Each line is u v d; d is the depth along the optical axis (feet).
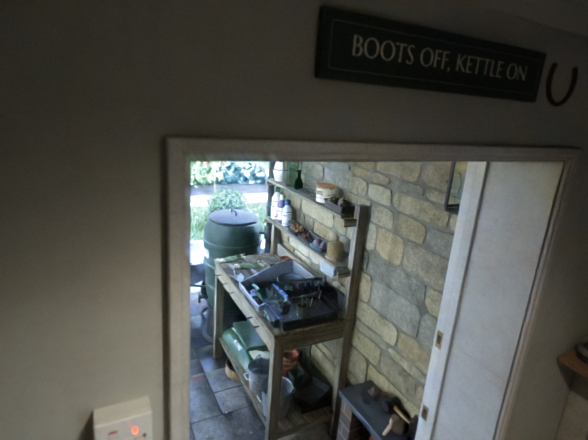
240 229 10.727
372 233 7.413
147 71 1.810
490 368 4.344
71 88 1.692
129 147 1.861
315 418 8.306
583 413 4.861
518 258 3.986
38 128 1.676
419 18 2.425
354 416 7.088
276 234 10.778
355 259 7.592
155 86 1.842
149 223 2.000
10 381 1.896
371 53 2.273
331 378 8.995
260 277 9.063
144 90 1.825
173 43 1.828
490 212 4.232
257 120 2.118
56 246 1.830
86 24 1.656
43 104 1.662
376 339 7.492
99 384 2.107
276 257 10.735
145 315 2.122
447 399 4.905
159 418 2.335
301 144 2.204
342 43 2.171
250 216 11.285
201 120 1.982
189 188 2.043
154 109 1.867
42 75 1.633
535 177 3.789
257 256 10.697
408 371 6.769
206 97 1.963
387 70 2.356
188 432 2.455
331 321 7.806
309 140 2.248
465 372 4.641
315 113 2.269
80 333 1.988
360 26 2.194
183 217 2.025
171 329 2.140
